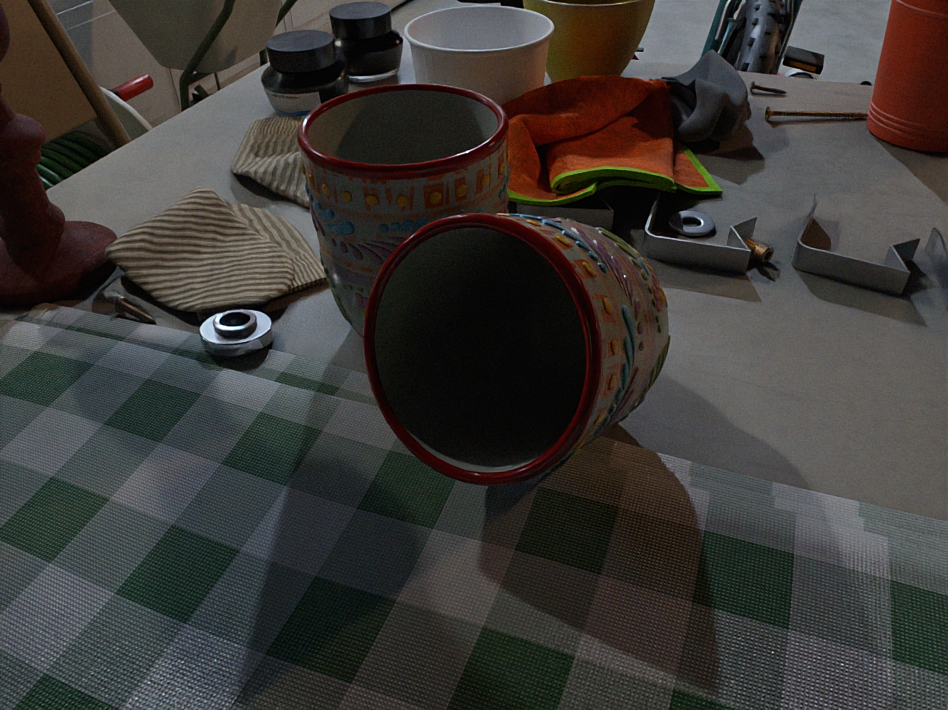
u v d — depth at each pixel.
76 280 0.392
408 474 0.287
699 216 0.436
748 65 0.972
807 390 0.326
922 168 0.482
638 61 0.644
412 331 0.275
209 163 0.511
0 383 0.334
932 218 0.434
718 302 0.376
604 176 0.446
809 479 0.288
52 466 0.295
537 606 0.243
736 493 0.278
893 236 0.420
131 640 0.239
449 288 0.287
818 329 0.358
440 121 0.345
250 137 0.533
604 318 0.222
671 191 0.431
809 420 0.312
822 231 0.425
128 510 0.278
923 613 0.238
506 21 0.531
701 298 0.379
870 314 0.366
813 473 0.290
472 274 0.295
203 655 0.234
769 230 0.428
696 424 0.312
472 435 0.273
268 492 0.283
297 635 0.239
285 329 0.368
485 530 0.267
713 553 0.257
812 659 0.227
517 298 0.322
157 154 0.525
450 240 0.253
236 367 0.343
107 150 1.293
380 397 0.257
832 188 0.464
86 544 0.267
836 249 0.411
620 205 0.453
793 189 0.464
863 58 2.747
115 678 0.229
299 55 0.536
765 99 0.574
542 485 0.282
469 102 0.331
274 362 0.345
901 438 0.303
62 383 0.332
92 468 0.294
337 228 0.300
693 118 0.501
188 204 0.424
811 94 0.580
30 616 0.246
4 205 0.379
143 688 0.226
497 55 0.460
